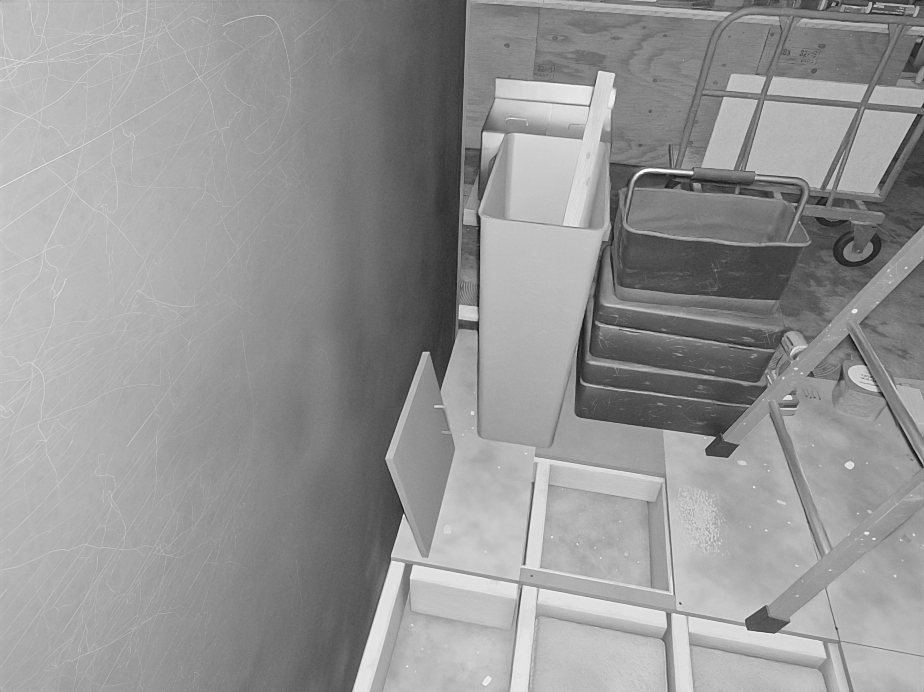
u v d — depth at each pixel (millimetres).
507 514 1747
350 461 1137
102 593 487
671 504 1786
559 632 1558
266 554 805
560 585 1592
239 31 567
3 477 378
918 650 1491
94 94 406
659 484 1872
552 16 3508
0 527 381
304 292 807
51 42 368
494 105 3271
